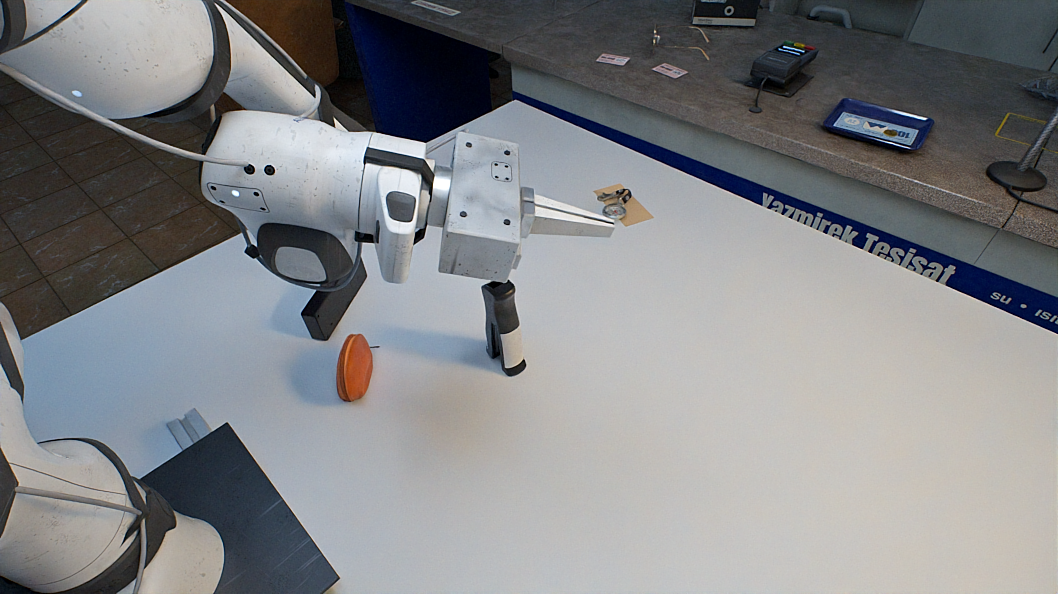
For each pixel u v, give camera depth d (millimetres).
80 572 486
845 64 1363
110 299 1023
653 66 1390
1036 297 1006
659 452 771
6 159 2980
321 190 447
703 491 730
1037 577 644
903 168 1038
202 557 611
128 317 988
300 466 773
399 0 1807
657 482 740
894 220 1103
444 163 1317
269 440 804
